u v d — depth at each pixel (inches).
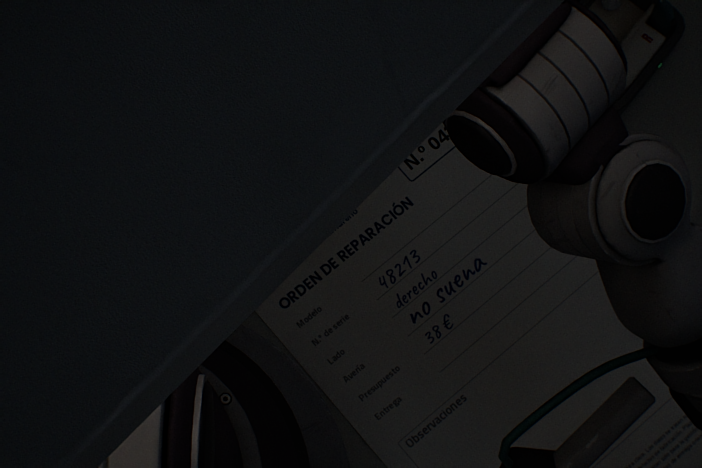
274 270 9.07
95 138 8.97
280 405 21.70
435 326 26.38
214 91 9.08
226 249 8.82
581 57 17.25
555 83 17.12
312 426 24.04
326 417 24.08
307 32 9.20
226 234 8.85
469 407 26.03
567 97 17.18
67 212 8.84
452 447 25.84
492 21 9.27
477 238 26.83
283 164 8.97
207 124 9.02
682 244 18.48
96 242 8.80
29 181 8.88
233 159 8.97
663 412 26.14
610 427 19.66
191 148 8.98
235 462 17.69
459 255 26.73
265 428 19.93
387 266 26.63
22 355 8.62
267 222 8.88
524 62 16.99
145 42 9.14
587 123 17.60
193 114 9.03
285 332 26.25
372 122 9.07
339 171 8.98
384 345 26.26
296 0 9.25
